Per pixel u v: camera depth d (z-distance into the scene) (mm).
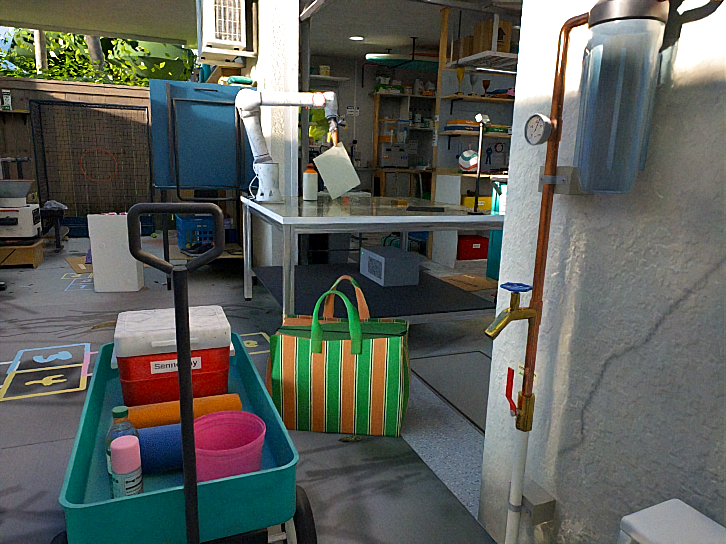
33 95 6188
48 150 6361
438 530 1417
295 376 1860
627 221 946
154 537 949
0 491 1526
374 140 7599
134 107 6288
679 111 842
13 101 6128
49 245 5618
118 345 1352
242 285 4097
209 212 847
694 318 837
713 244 802
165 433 1174
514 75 5315
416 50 6800
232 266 4808
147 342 1375
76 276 4230
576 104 1043
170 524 955
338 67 7453
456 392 2269
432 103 8067
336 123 3086
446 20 4922
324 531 1401
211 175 3906
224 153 3913
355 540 1371
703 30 799
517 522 1175
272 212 2505
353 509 1493
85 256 5044
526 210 1201
